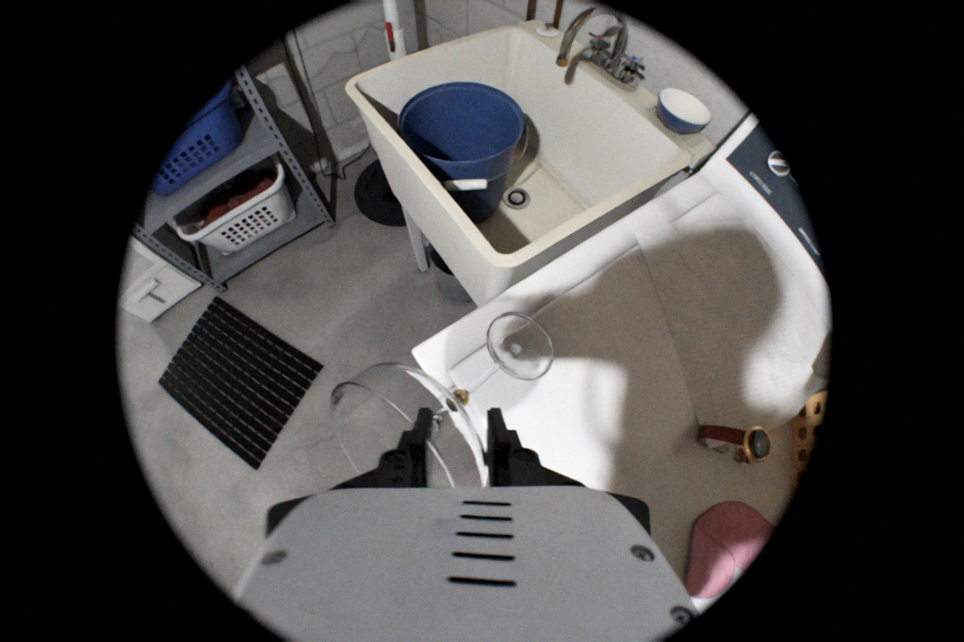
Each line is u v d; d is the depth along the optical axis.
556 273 0.413
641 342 0.361
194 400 1.229
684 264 0.393
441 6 1.017
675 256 0.397
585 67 0.642
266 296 1.393
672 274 0.389
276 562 0.060
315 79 1.207
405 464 0.115
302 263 1.446
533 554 0.063
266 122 0.926
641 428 0.332
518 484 0.104
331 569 0.058
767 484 0.310
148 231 0.920
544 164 0.931
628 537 0.069
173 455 1.165
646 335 0.364
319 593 0.052
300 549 0.063
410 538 0.068
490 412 0.160
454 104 0.736
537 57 0.714
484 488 0.091
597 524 0.074
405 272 1.434
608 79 0.628
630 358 0.355
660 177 0.540
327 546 0.065
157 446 1.172
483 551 0.064
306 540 0.066
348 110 1.427
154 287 1.186
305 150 1.471
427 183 0.525
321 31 1.031
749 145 0.398
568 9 0.655
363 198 1.552
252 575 0.055
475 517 0.076
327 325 1.353
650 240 0.404
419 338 1.339
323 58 1.146
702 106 0.551
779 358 0.356
